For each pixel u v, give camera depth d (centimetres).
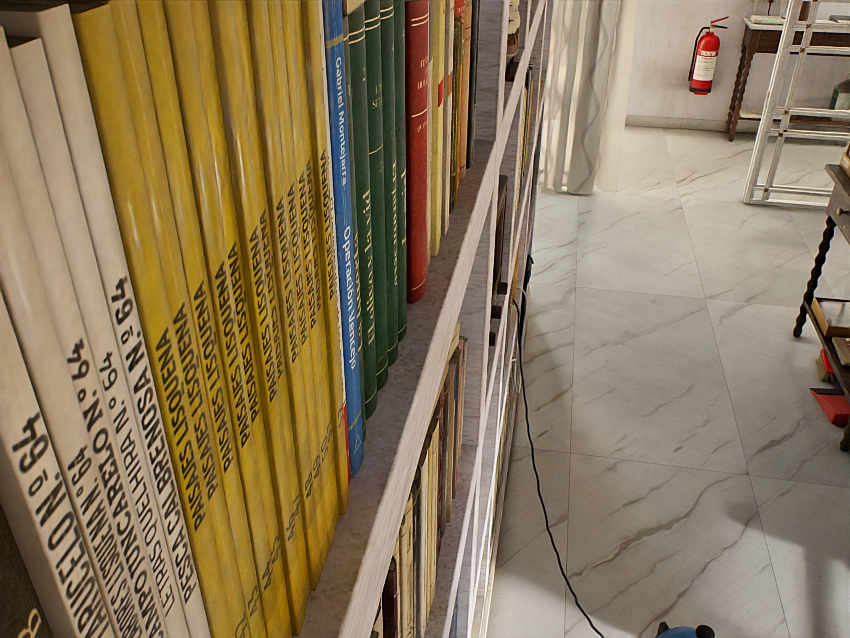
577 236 416.6
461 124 75.8
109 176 16.2
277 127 25.1
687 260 393.5
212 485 23.2
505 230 146.7
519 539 236.4
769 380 306.6
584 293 364.4
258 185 24.5
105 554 17.2
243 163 22.6
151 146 17.8
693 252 401.2
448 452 94.9
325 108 30.7
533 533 238.5
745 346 327.1
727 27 523.0
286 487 29.9
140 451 18.7
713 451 270.9
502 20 82.3
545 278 376.7
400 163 46.9
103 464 16.9
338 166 33.0
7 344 13.3
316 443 33.6
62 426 15.1
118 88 16.0
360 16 34.9
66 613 16.1
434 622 88.4
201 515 22.4
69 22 14.4
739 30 532.2
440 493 90.3
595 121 437.0
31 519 14.6
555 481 257.8
